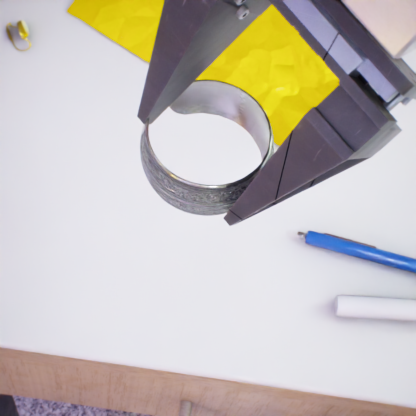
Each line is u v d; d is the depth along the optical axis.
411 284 0.787
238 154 0.811
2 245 0.771
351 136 0.450
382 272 0.789
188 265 0.777
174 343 0.757
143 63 0.831
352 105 0.449
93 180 0.794
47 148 0.799
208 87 0.551
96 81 0.822
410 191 0.813
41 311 0.756
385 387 0.759
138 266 0.774
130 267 0.773
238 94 0.549
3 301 0.757
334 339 0.768
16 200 0.783
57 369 0.800
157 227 0.785
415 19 0.388
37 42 0.829
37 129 0.804
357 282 0.784
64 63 0.825
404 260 0.783
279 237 0.791
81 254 0.773
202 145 0.811
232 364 0.755
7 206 0.781
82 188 0.791
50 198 0.786
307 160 0.464
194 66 0.515
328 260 0.788
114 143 0.805
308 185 0.518
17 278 0.763
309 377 0.757
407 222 0.804
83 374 0.805
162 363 0.751
